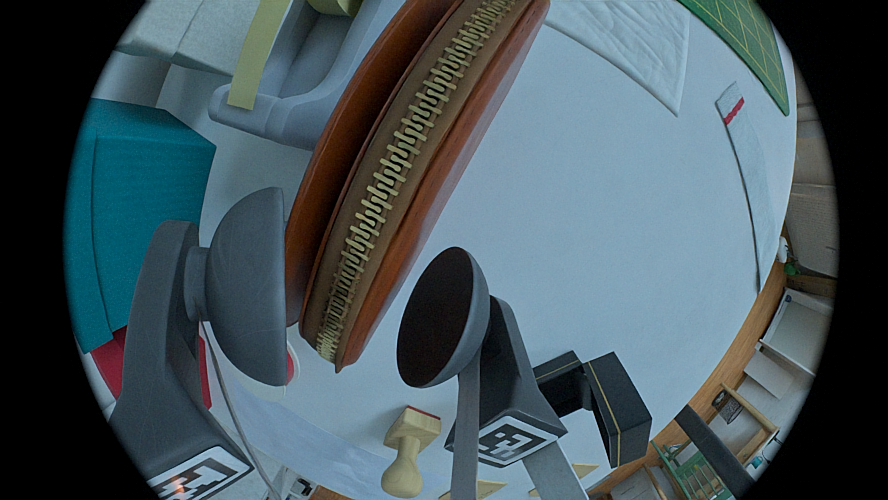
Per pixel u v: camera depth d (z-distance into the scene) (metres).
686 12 0.081
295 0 0.067
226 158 0.120
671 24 0.087
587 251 0.125
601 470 0.178
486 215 0.124
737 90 0.089
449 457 0.167
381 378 0.148
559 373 0.125
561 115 0.111
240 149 0.119
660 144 0.110
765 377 0.782
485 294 0.052
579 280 0.129
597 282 0.129
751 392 0.876
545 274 0.129
